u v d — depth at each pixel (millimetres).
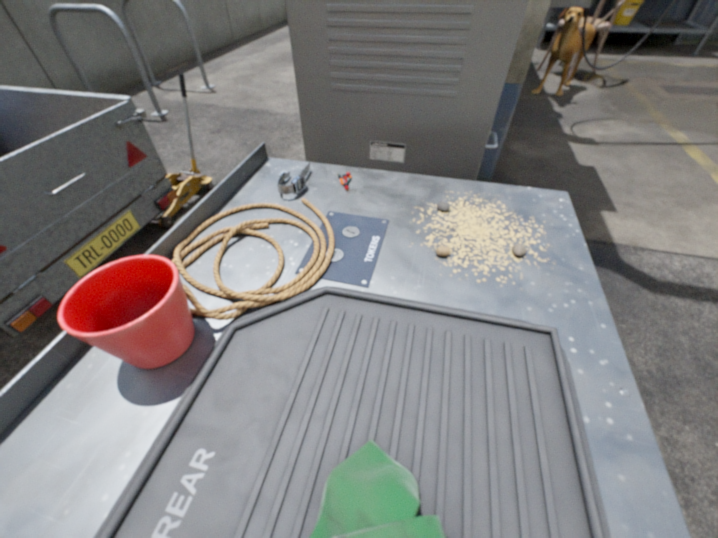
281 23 6315
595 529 250
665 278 1440
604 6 4428
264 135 2613
